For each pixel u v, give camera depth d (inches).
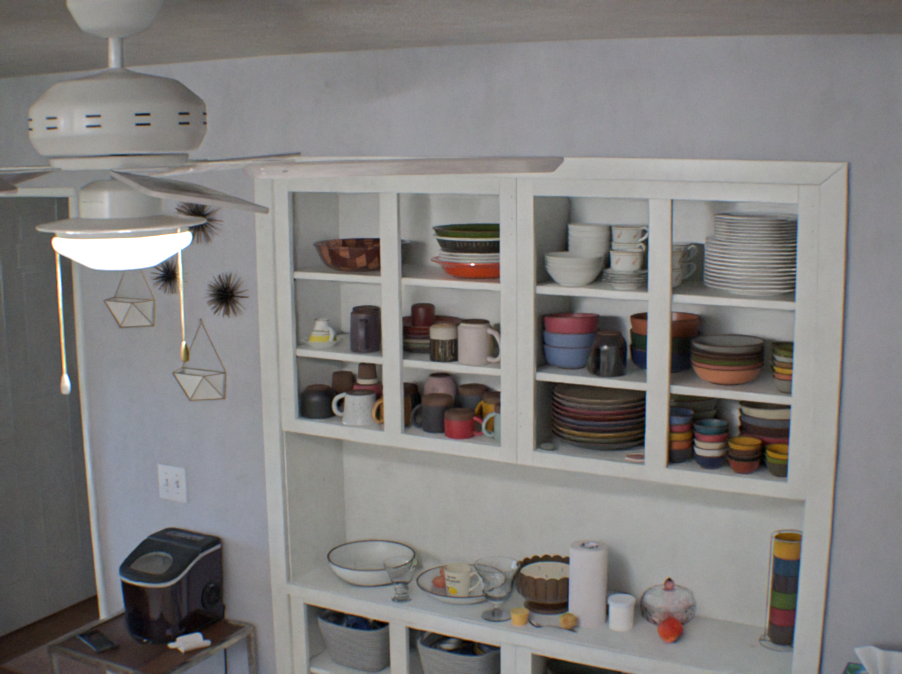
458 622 128.89
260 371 138.09
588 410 119.35
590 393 124.56
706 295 111.99
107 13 64.57
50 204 205.14
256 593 143.98
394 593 136.93
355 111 126.31
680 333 117.56
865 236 102.32
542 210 122.50
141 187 47.04
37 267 204.08
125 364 148.90
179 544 141.69
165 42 106.02
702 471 113.59
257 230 134.28
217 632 141.76
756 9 81.29
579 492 133.40
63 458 212.31
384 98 124.31
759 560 124.02
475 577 140.07
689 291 114.81
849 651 108.48
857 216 102.40
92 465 154.39
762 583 124.22
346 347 136.42
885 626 106.40
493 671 133.58
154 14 66.66
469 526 141.26
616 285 116.30
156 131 64.11
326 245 138.47
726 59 106.00
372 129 125.61
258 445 140.00
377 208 140.59
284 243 133.36
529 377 120.83
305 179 130.63
